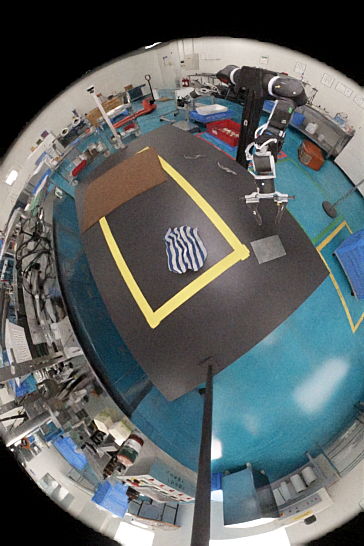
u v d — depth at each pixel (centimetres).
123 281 49.9
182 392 48.5
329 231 126.4
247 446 117.5
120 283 49.9
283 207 35.6
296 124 117.6
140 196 51.3
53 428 87.4
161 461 34.7
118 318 49.4
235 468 115.4
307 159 119.0
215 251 50.3
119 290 49.8
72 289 47.4
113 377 45.8
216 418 119.4
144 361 48.9
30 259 36.0
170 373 48.8
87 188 51.7
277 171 129.1
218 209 50.9
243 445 117.6
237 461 116.2
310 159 116.0
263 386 120.7
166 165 52.0
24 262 30.6
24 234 32.0
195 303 49.7
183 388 48.6
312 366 121.2
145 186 51.1
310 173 129.9
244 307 49.6
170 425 53.1
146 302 49.7
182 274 50.0
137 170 51.7
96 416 33.7
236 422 119.2
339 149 110.1
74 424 33.6
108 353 51.7
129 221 50.9
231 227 50.6
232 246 50.4
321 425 117.6
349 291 124.0
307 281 50.0
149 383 64.5
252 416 119.4
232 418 119.4
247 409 119.8
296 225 50.8
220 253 50.3
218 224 50.7
